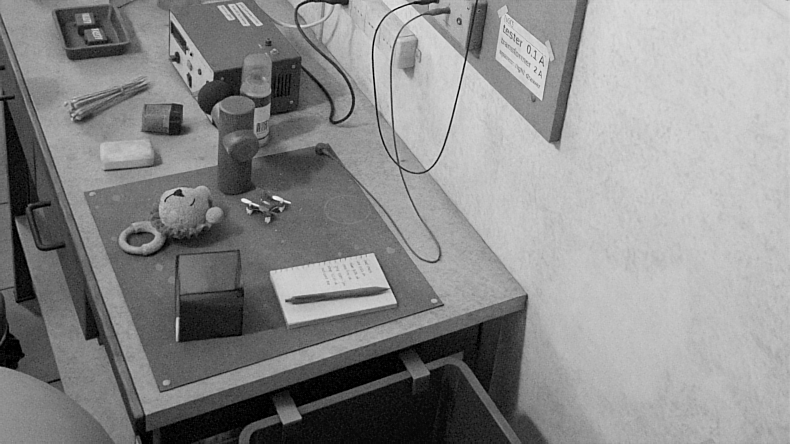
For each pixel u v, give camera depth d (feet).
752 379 3.679
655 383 4.156
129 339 4.268
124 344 4.241
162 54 6.252
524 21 4.552
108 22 6.469
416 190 5.463
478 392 4.569
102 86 5.852
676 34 3.809
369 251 4.968
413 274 4.874
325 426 4.424
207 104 5.276
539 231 4.760
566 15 4.279
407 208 5.318
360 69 6.256
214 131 5.642
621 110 4.139
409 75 5.705
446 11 4.922
